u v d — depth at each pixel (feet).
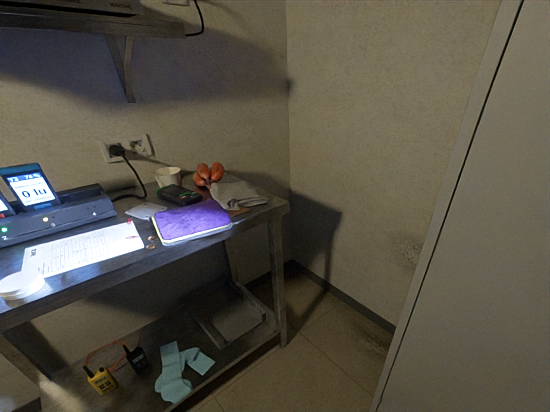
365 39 3.128
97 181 3.123
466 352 2.029
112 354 3.820
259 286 5.864
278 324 4.202
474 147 1.470
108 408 3.229
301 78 4.029
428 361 2.352
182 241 2.330
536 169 1.317
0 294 1.739
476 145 1.459
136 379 3.516
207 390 3.995
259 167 4.582
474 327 1.898
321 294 5.651
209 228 2.473
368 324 4.990
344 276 5.147
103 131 2.968
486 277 1.699
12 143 2.563
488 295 1.735
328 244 5.119
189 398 3.901
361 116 3.560
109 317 3.909
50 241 2.354
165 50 3.037
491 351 1.876
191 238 2.370
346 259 4.913
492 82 1.321
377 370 4.237
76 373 3.596
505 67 1.257
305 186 4.942
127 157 3.197
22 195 2.300
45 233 2.397
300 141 4.576
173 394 3.316
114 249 2.247
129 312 4.087
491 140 1.402
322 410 3.753
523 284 1.560
